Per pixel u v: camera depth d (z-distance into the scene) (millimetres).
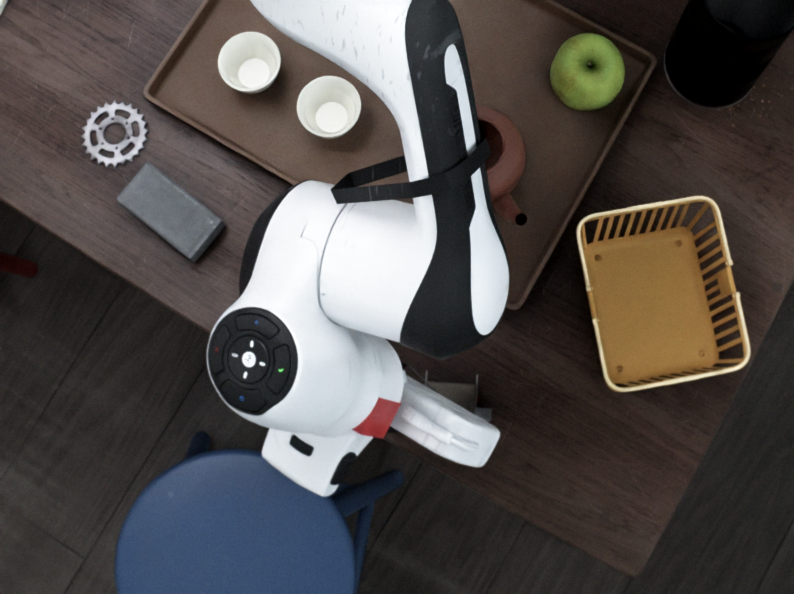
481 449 988
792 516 1856
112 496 1877
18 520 1863
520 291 1233
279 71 1311
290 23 779
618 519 1164
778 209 1262
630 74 1307
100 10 1340
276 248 859
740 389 1923
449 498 1875
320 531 1438
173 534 1437
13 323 1966
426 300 819
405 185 810
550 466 1182
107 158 1282
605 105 1272
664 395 1203
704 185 1271
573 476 1178
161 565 1425
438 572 1838
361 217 860
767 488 1871
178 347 1954
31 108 1305
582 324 1227
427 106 780
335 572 1421
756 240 1252
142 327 1964
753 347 1217
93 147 1286
